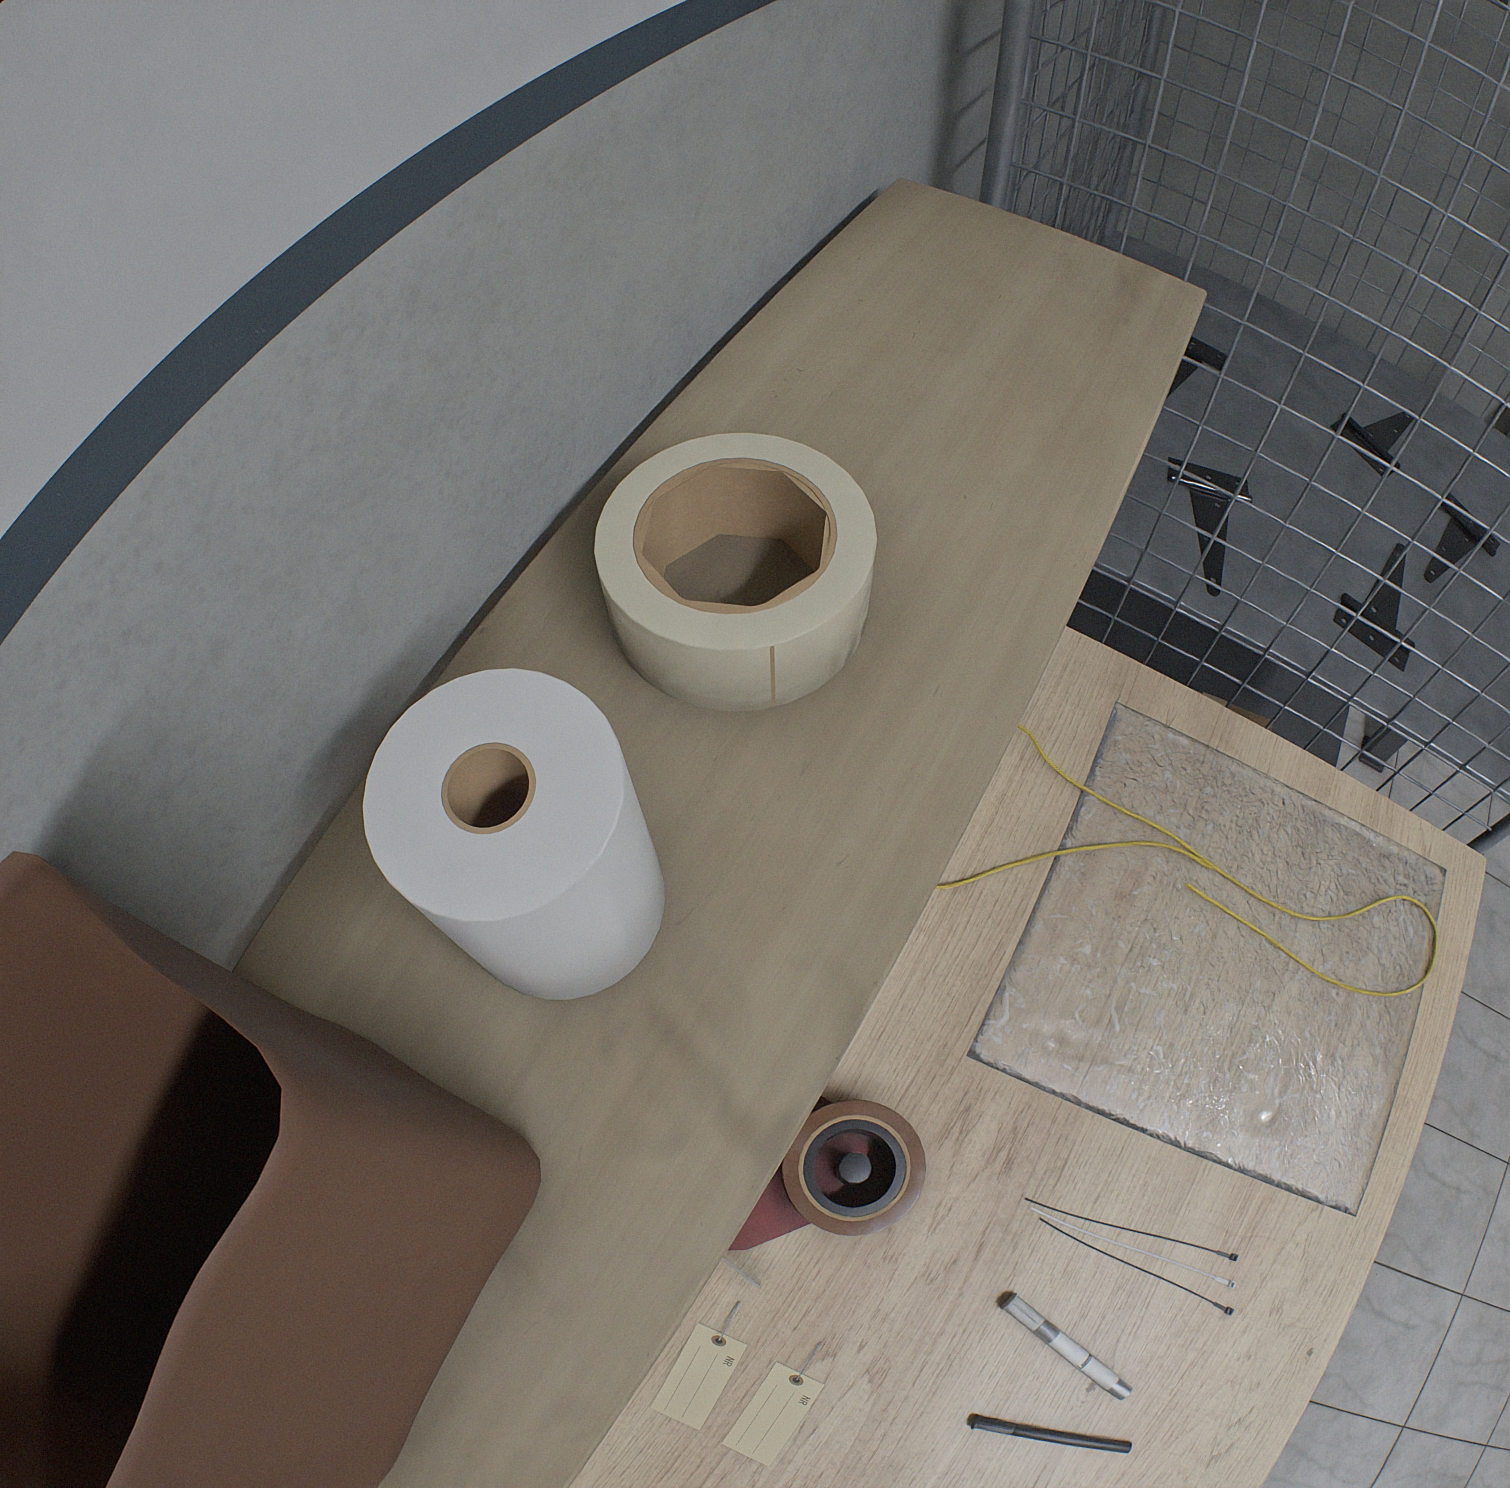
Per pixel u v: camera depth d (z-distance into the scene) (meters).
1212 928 0.782
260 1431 0.158
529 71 0.286
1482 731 0.863
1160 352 0.503
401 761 0.277
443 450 0.372
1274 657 0.910
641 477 0.395
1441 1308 1.306
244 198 0.217
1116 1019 0.751
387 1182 0.185
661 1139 0.325
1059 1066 0.735
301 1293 0.165
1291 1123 0.701
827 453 0.462
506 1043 0.340
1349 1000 0.745
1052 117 0.930
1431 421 1.082
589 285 0.401
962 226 0.557
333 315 0.279
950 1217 0.685
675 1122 0.328
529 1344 0.290
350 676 0.386
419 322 0.319
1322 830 0.819
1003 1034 0.749
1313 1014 0.742
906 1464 0.592
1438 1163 1.447
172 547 0.264
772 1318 0.651
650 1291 0.300
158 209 0.191
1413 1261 1.363
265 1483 0.165
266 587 0.315
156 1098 0.233
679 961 0.354
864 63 0.498
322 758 0.391
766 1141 0.325
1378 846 0.809
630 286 0.430
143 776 0.292
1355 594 0.940
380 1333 0.215
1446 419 1.087
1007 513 0.445
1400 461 1.040
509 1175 0.271
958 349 0.498
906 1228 0.682
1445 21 0.855
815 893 0.365
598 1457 0.595
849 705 0.400
